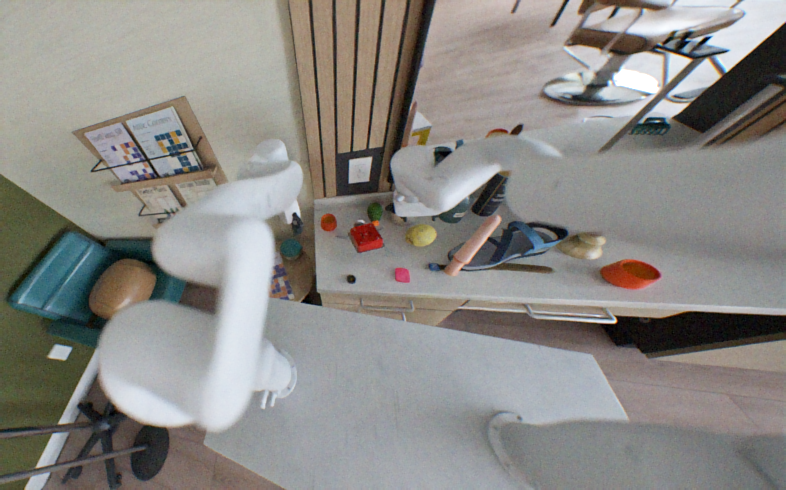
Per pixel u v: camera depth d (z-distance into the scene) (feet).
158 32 1.982
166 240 0.777
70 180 3.981
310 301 4.995
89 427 4.165
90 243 5.062
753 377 2.760
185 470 3.881
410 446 1.610
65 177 3.934
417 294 2.270
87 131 2.961
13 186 4.340
